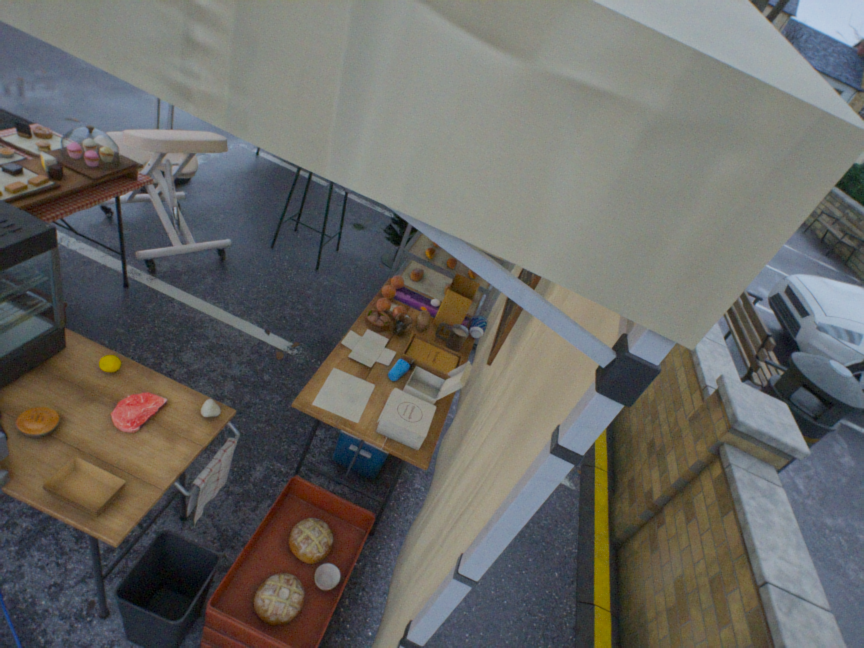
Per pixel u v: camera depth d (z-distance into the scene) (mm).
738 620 1940
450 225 621
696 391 2996
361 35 533
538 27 492
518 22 494
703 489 2514
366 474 2790
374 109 568
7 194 2221
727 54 479
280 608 1831
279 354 3281
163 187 3629
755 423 2390
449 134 564
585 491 3301
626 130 520
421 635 1155
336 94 569
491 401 1863
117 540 1447
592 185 557
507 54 511
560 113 527
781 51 507
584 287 620
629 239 576
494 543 925
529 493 837
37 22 624
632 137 522
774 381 3770
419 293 3023
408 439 2073
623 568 2879
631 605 2644
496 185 583
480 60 519
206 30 569
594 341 674
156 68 609
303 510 2240
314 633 1886
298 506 2246
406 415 2099
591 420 731
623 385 682
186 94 614
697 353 3131
